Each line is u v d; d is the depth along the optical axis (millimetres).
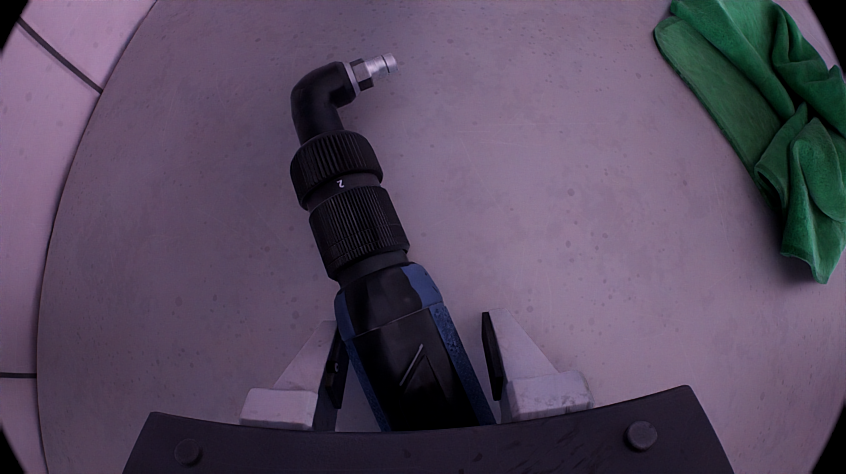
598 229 123
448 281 123
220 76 148
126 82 155
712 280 116
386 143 135
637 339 114
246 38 152
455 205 128
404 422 87
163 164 140
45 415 116
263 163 136
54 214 152
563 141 131
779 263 114
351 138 108
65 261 134
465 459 53
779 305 110
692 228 121
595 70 138
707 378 108
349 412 115
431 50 143
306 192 105
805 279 111
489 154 131
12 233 116
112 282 130
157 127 145
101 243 134
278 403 76
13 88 92
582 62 139
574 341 116
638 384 111
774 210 117
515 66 139
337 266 100
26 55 93
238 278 127
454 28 145
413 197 129
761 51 134
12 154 106
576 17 145
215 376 119
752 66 122
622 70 138
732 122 128
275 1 157
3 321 106
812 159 97
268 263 127
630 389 111
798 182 100
